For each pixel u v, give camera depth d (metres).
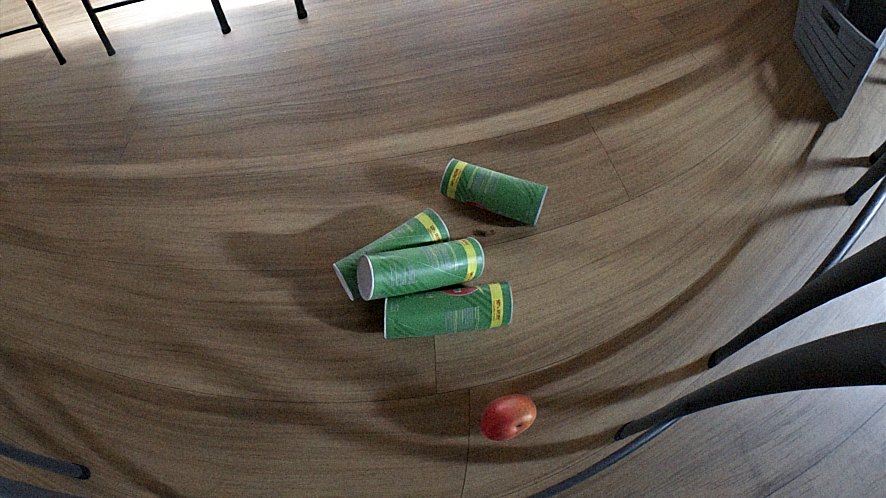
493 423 0.235
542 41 0.862
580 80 0.708
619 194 0.458
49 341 0.551
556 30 0.872
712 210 0.285
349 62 1.078
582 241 0.434
